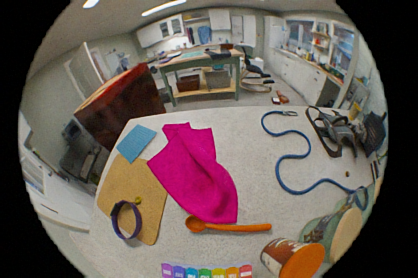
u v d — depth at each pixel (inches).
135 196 8.79
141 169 10.97
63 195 8.28
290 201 6.49
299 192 6.45
